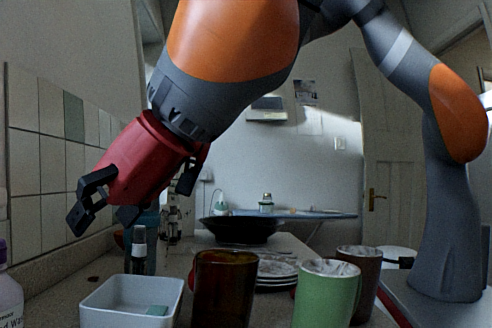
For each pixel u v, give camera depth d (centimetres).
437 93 23.7
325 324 22.7
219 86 25.7
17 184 51.3
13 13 50.4
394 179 122.9
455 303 20.4
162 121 32.4
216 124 28.6
